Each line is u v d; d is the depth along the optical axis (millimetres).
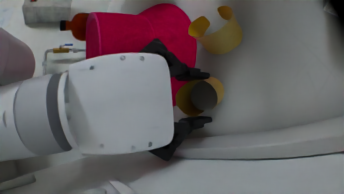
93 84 84
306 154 54
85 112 84
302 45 62
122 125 98
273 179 60
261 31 95
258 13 88
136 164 214
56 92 81
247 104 138
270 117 115
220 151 127
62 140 83
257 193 57
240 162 106
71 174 231
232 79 147
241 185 73
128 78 95
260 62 110
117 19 145
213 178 98
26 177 185
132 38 156
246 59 123
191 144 182
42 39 406
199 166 134
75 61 518
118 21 144
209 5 133
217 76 164
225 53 144
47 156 391
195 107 207
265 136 103
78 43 533
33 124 58
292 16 56
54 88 77
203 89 188
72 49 466
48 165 386
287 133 83
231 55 138
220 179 93
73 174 229
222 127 175
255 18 94
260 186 61
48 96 66
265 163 83
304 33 54
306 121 78
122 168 208
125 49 156
